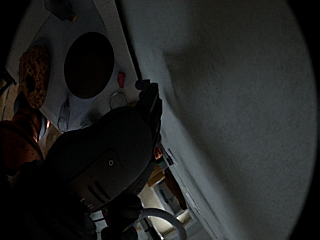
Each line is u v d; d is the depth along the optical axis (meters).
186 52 0.089
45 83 0.089
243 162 0.067
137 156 0.059
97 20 0.139
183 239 0.208
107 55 0.199
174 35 0.090
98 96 0.282
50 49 0.077
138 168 0.064
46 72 0.082
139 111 0.064
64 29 0.084
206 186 0.210
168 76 0.158
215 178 0.145
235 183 0.087
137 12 0.123
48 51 0.070
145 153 0.067
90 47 0.149
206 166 0.167
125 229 0.108
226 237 0.171
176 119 0.219
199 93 0.104
